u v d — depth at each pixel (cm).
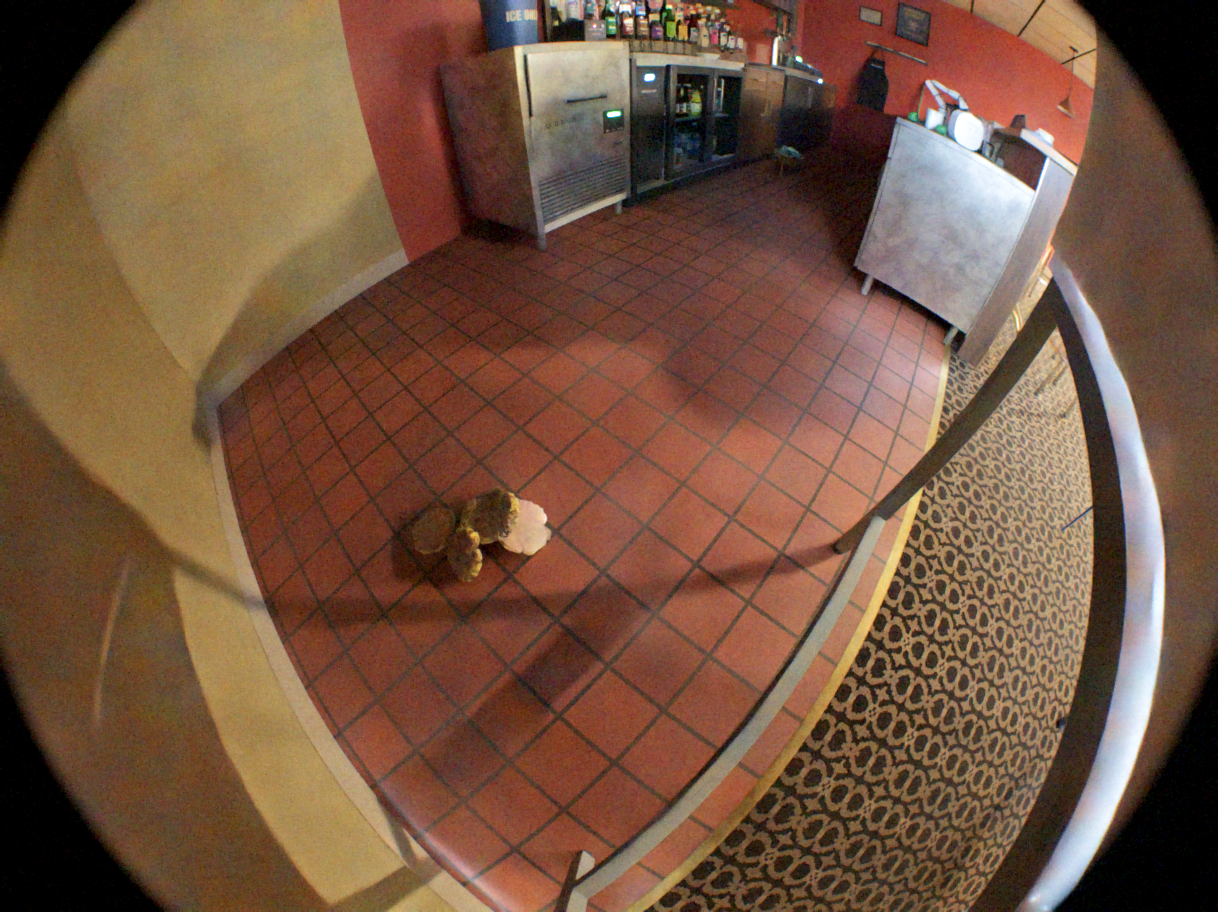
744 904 39.1
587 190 168.4
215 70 44.5
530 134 127.0
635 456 106.4
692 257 167.8
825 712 65.3
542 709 70.4
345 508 98.9
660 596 84.5
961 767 47.3
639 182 189.4
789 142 281.2
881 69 245.8
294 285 137.5
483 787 59.4
